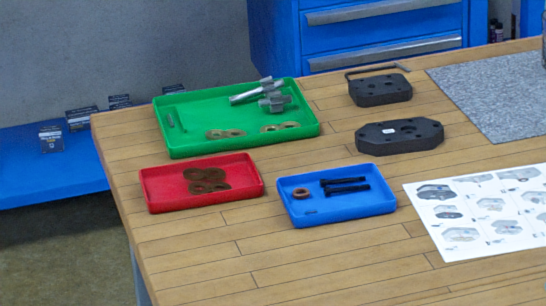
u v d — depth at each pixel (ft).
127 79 13.114
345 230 6.162
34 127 12.595
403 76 7.420
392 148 6.752
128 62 13.041
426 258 5.915
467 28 11.541
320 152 6.839
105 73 13.023
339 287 5.757
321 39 11.194
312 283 5.796
